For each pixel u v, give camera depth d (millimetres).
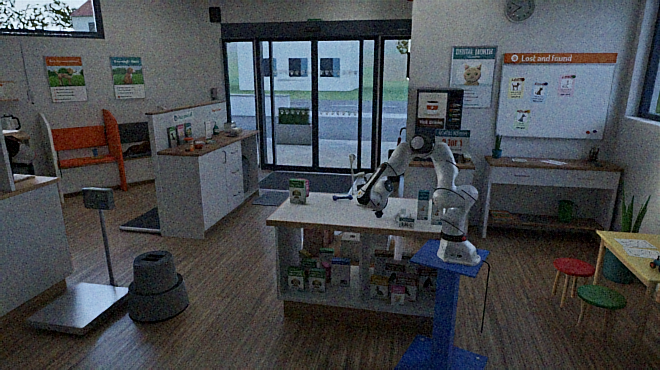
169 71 6572
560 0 3895
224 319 2922
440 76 4297
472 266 2125
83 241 4226
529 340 2692
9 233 2803
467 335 2745
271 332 2779
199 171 4076
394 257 3870
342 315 2849
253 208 5210
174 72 6627
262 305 3094
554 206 4393
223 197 4625
